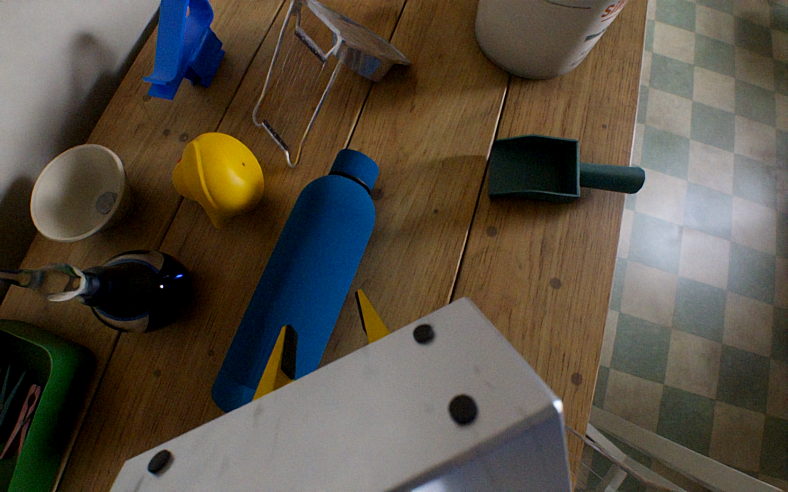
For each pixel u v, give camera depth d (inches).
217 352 10.40
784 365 42.70
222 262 11.09
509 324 10.49
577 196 10.22
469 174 11.72
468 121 12.22
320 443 2.57
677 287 45.60
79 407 10.01
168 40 10.76
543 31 10.35
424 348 3.07
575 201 11.44
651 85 53.61
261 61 13.03
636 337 44.09
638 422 41.52
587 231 11.17
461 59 12.89
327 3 13.70
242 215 11.48
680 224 47.79
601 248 11.03
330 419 2.75
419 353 3.03
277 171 11.86
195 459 2.91
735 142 50.98
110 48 12.70
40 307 10.79
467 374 2.62
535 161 11.65
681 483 39.61
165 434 9.82
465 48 13.02
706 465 14.92
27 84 10.33
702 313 44.67
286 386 3.35
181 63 11.24
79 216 10.98
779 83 53.73
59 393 8.99
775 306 44.67
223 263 11.09
